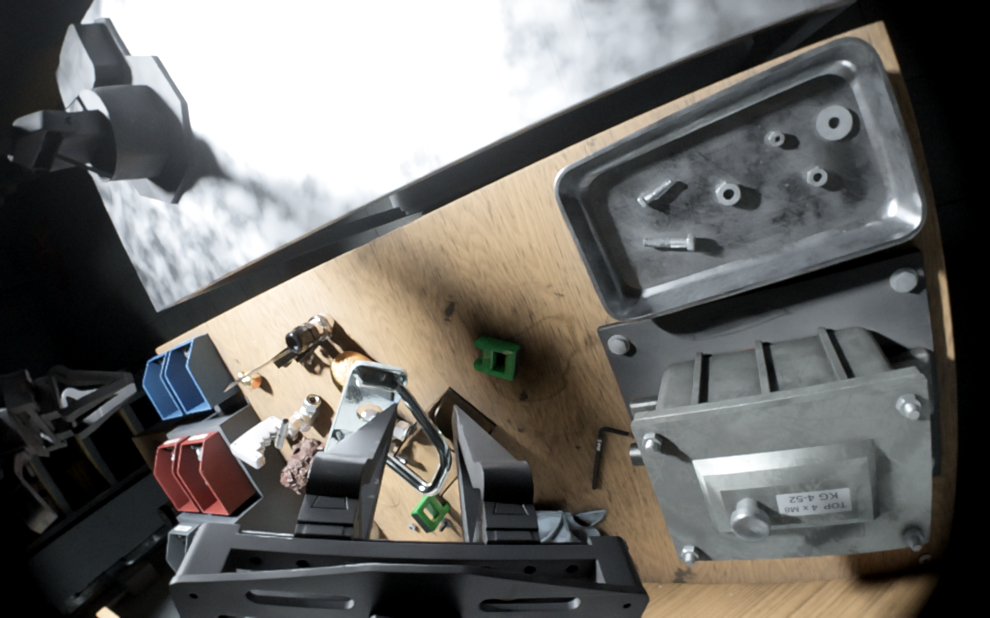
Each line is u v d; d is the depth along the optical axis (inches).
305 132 19.15
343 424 9.50
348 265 22.28
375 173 18.44
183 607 4.99
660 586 21.34
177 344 33.00
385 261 21.18
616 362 17.68
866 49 9.90
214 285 33.54
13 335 133.71
